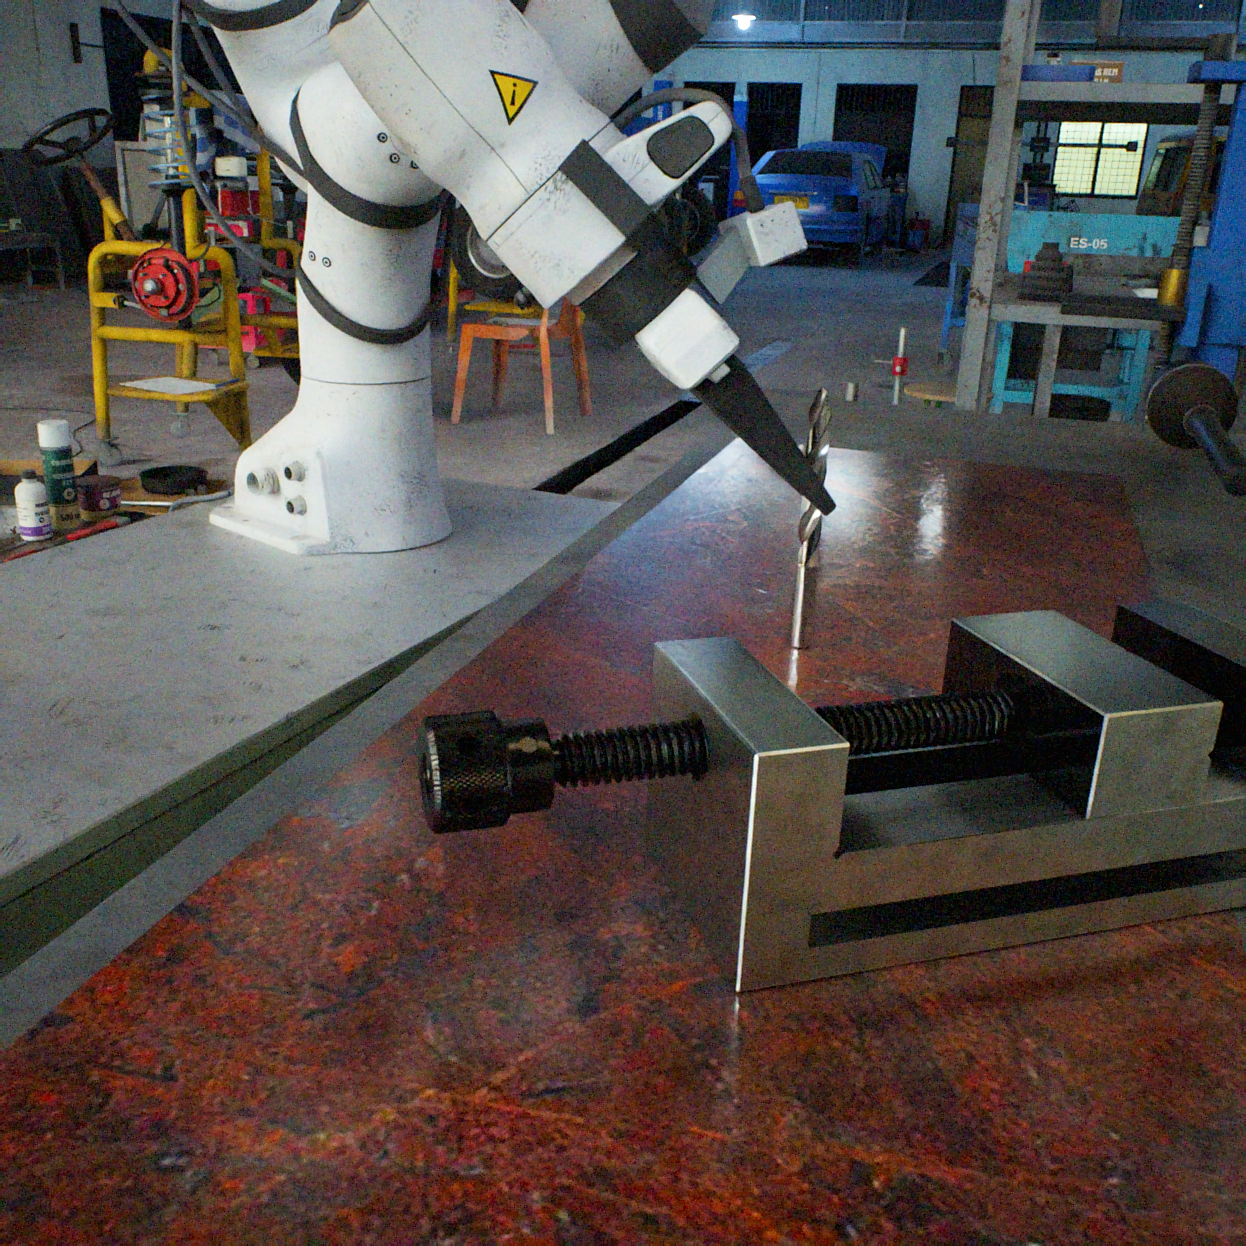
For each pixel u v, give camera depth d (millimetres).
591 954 437
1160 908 465
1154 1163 352
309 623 890
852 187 15250
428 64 579
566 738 420
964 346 2097
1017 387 5858
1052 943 452
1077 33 18421
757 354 8022
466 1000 411
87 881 621
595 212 603
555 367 7230
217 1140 349
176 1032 391
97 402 4527
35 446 4899
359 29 582
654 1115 364
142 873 482
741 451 1227
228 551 1045
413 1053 386
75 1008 400
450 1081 374
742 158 627
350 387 1020
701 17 653
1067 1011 415
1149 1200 339
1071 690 443
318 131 918
